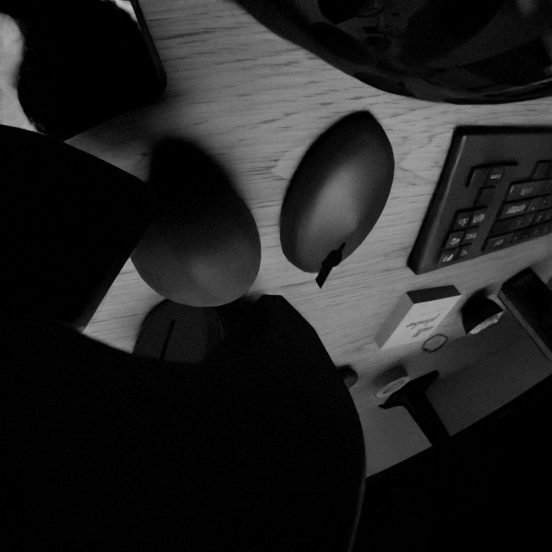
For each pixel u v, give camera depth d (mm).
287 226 204
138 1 106
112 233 76
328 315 316
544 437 365
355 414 58
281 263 246
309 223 192
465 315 407
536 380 674
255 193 197
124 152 155
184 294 150
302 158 191
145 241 137
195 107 152
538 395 411
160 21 120
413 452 566
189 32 127
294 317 89
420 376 573
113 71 120
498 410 397
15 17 91
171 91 143
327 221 190
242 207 155
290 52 146
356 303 318
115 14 105
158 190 140
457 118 203
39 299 70
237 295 171
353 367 426
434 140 211
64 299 79
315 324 319
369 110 181
